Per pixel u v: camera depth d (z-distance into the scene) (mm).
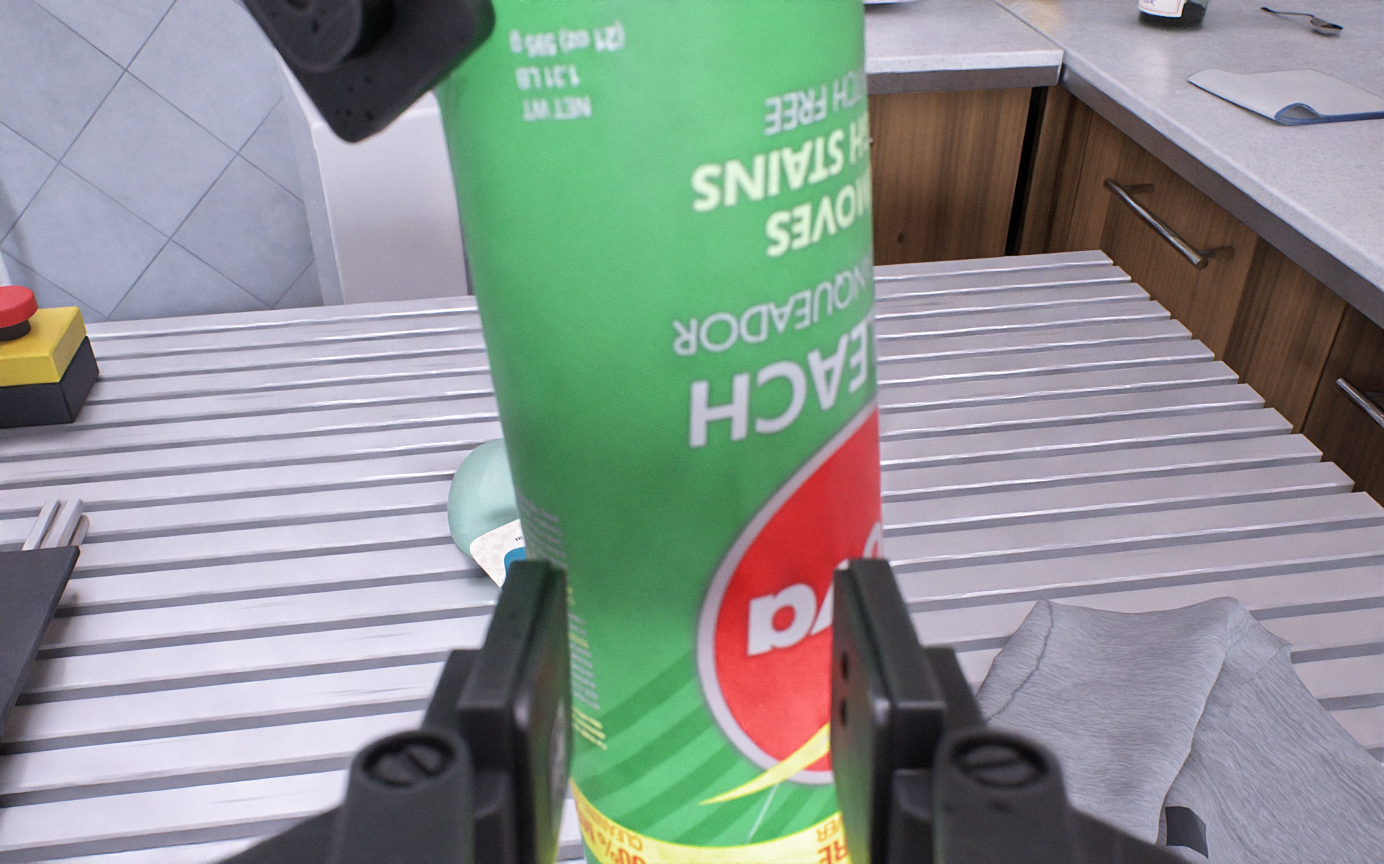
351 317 893
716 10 146
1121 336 847
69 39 1770
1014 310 893
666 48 147
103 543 664
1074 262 952
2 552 617
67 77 1800
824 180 164
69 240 1944
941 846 101
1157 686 531
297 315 896
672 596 184
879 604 140
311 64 152
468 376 815
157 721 551
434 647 589
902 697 120
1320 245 902
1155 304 888
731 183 156
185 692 566
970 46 1325
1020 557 649
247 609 616
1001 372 809
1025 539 654
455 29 147
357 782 112
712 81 149
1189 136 1075
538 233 162
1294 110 1109
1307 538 650
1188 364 812
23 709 559
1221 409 771
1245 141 1052
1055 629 578
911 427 751
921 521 669
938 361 821
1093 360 819
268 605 618
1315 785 507
